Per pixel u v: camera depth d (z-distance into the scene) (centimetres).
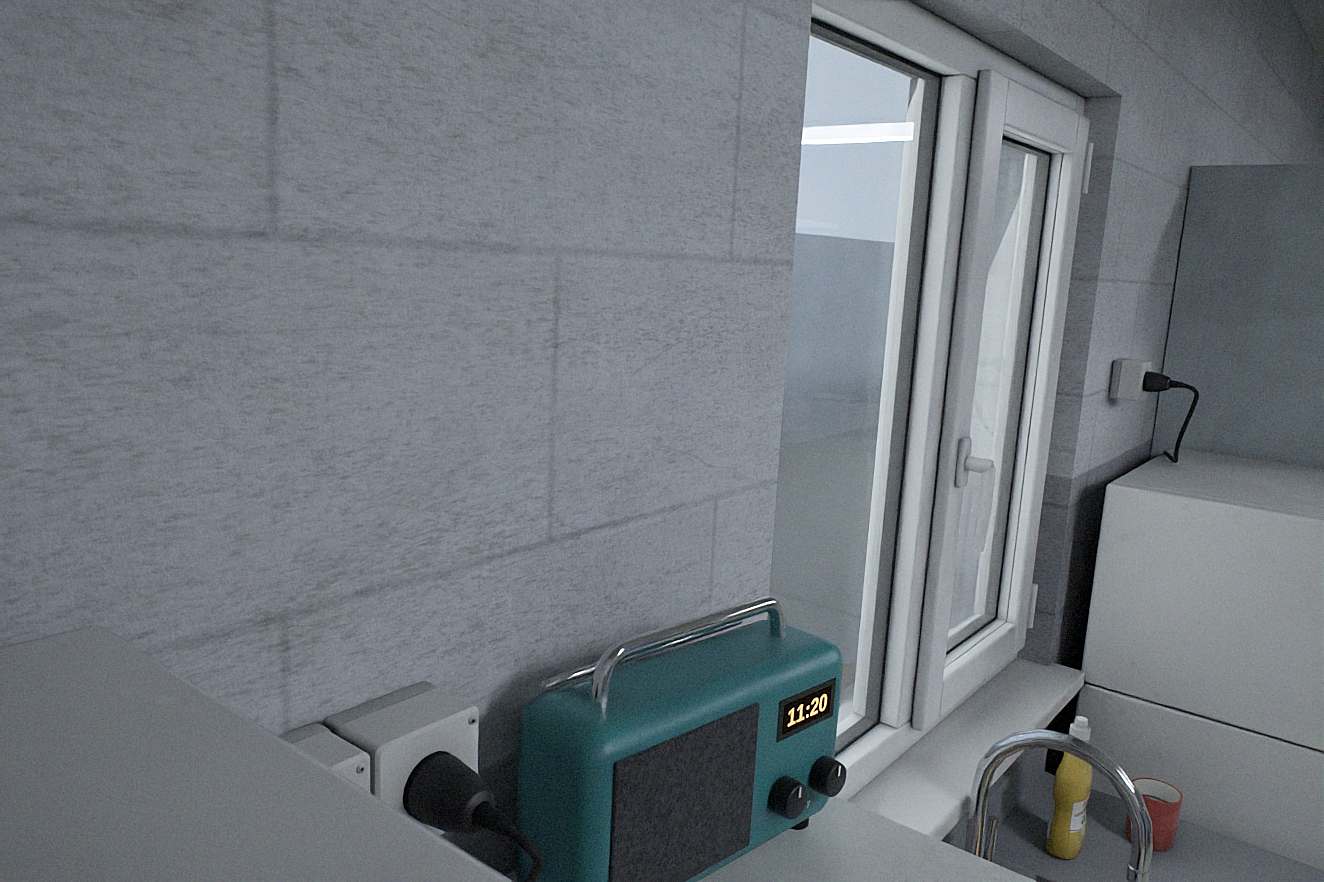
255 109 46.6
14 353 40.2
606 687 61.7
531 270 62.2
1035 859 152.5
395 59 52.1
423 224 55.2
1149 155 178.7
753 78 78.0
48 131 39.9
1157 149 182.7
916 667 140.9
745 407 84.5
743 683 66.6
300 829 27.5
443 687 61.7
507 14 57.6
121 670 36.9
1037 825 162.0
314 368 51.1
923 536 135.4
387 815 28.4
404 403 56.0
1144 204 181.3
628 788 58.9
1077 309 167.2
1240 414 206.1
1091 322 166.1
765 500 89.5
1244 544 157.7
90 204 41.6
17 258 39.8
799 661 70.8
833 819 77.6
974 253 128.7
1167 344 213.3
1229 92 227.1
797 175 85.3
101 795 28.7
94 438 43.1
